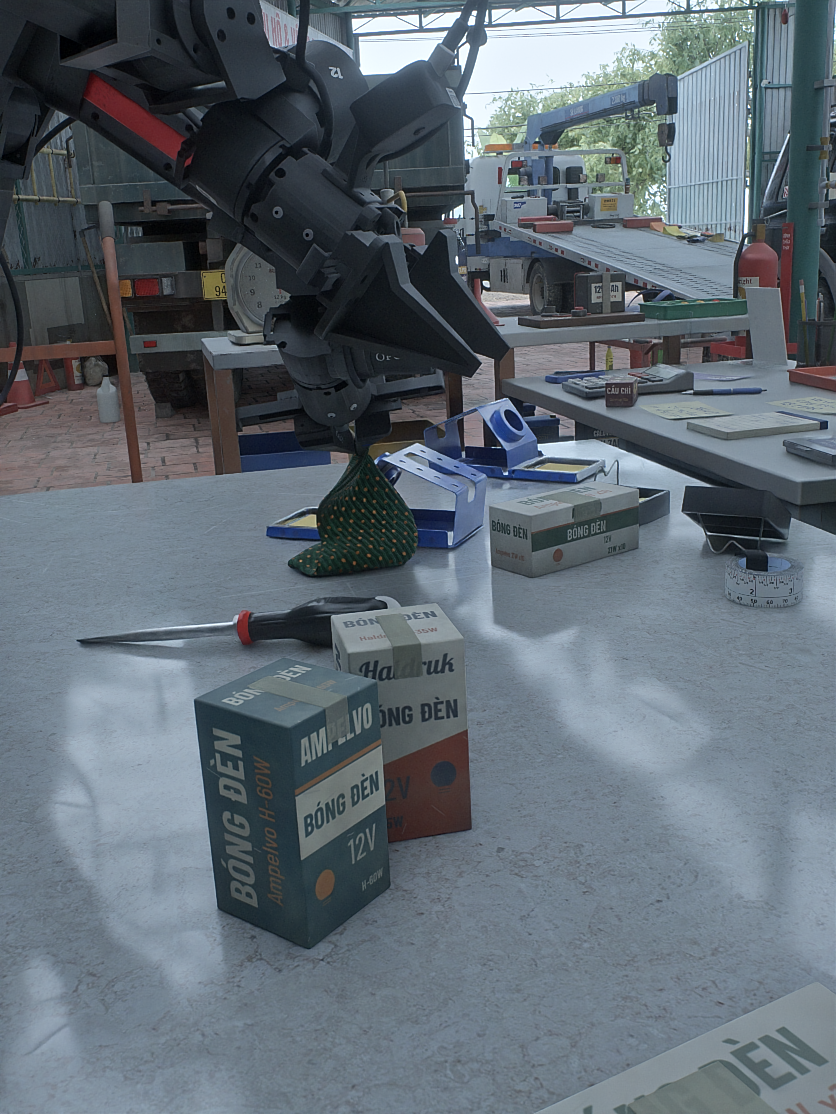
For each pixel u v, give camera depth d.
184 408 7.770
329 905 0.456
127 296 6.369
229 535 1.119
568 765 0.596
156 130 0.756
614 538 0.974
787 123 19.376
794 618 0.799
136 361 10.371
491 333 0.640
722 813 0.539
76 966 0.448
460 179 6.142
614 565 0.949
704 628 0.789
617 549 0.979
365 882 0.475
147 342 6.435
